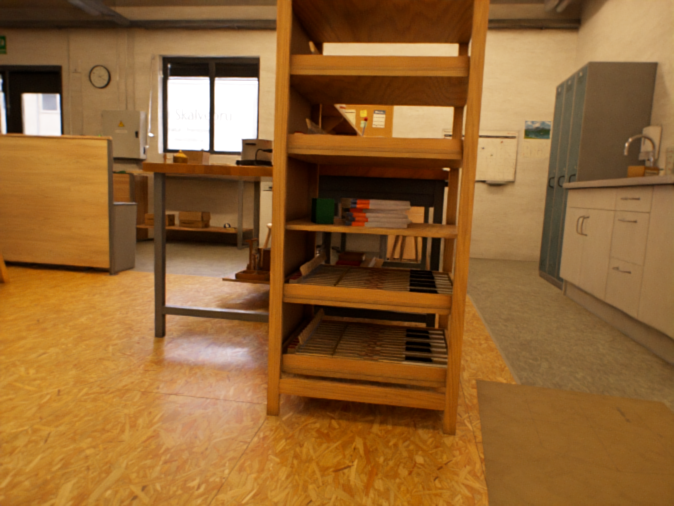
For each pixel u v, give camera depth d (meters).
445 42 1.906
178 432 1.503
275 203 1.550
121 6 6.475
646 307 2.512
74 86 6.720
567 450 1.494
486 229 6.185
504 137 5.997
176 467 1.316
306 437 1.507
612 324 3.060
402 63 1.474
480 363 2.254
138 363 2.063
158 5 6.379
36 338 2.326
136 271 4.204
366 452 1.436
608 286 3.002
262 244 6.156
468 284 4.296
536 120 5.945
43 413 1.586
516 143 5.986
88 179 3.910
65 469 1.285
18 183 4.000
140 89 6.594
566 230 3.877
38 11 6.661
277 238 1.563
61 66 6.705
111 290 3.427
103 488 1.212
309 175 2.062
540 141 5.967
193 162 6.086
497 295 3.863
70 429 1.492
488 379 2.059
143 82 6.576
